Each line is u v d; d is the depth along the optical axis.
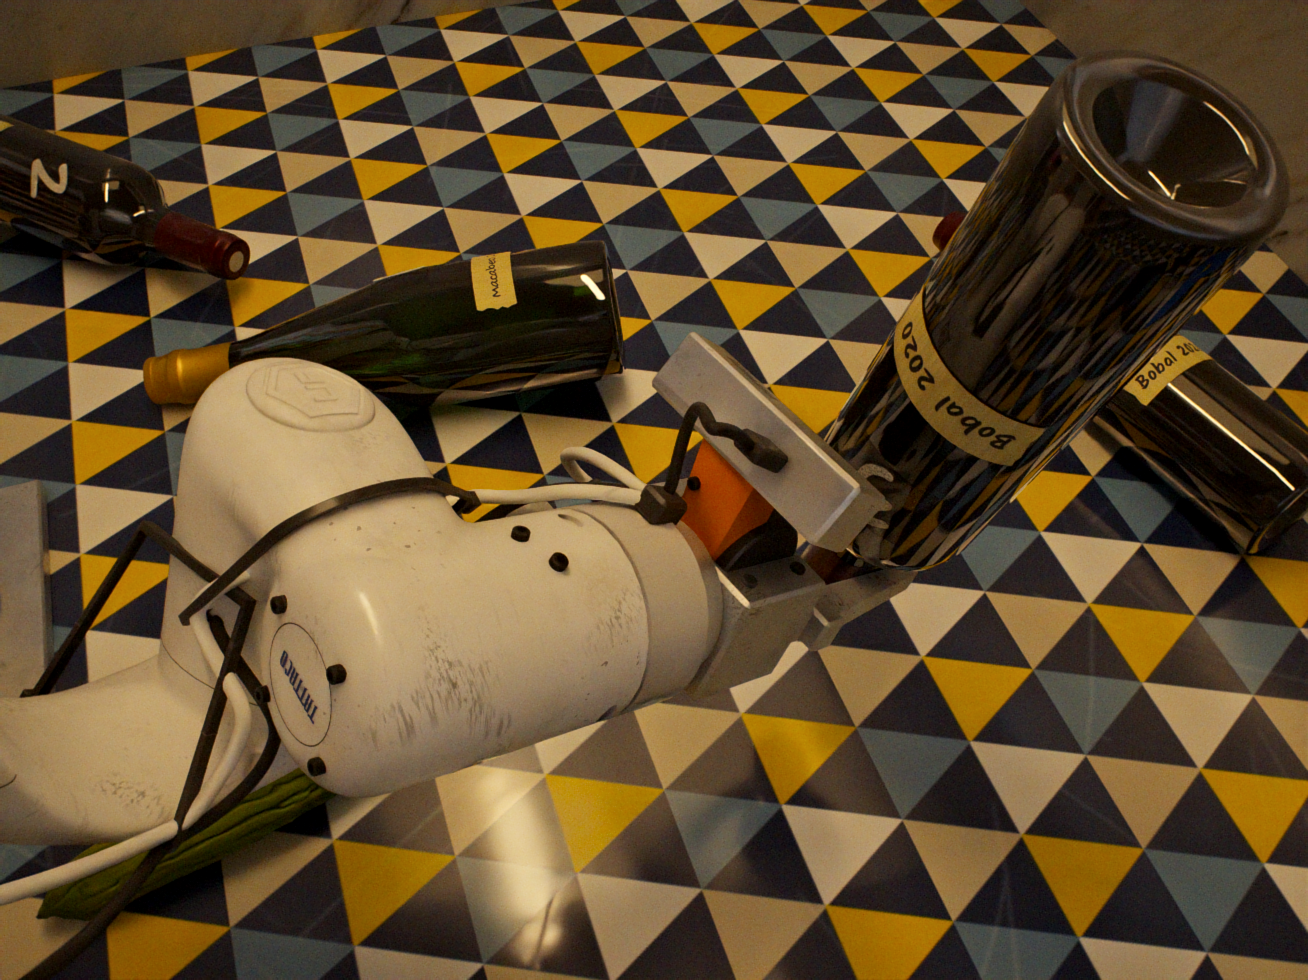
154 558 0.686
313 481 0.354
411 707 0.321
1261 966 0.557
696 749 0.620
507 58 1.021
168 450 0.736
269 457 0.357
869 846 0.590
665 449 0.749
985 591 0.688
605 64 1.019
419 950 0.552
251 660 0.385
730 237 0.879
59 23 0.951
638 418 0.764
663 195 0.908
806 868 0.582
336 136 0.944
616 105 0.981
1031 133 0.330
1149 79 0.337
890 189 0.921
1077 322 0.340
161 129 0.944
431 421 0.758
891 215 0.901
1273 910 0.575
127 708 0.394
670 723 0.629
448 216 0.885
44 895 0.562
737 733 0.627
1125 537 0.716
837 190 0.918
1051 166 0.320
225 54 1.014
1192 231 0.306
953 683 0.649
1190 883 0.582
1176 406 0.695
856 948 0.558
